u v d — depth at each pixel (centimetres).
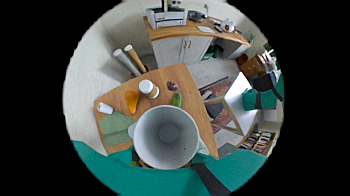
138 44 88.2
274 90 10.1
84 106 19.5
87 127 17.8
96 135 22.1
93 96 28.6
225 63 131.3
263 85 54.6
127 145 25.1
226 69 128.2
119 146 24.5
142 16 42.4
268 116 82.5
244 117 31.9
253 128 105.7
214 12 43.3
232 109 32.2
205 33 46.4
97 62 32.9
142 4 24.0
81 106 17.1
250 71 99.1
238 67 131.7
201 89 115.4
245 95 32.5
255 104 23.5
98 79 35.3
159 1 26.1
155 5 31.2
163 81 30.9
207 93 91.8
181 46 64.9
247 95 29.8
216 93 116.0
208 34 47.8
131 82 30.2
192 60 101.9
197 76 119.5
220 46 105.9
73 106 11.0
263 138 52.9
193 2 30.2
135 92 24.9
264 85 52.4
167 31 43.1
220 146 100.5
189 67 121.6
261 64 66.8
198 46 70.2
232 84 35.8
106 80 45.8
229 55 108.3
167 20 36.6
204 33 46.4
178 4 34.6
